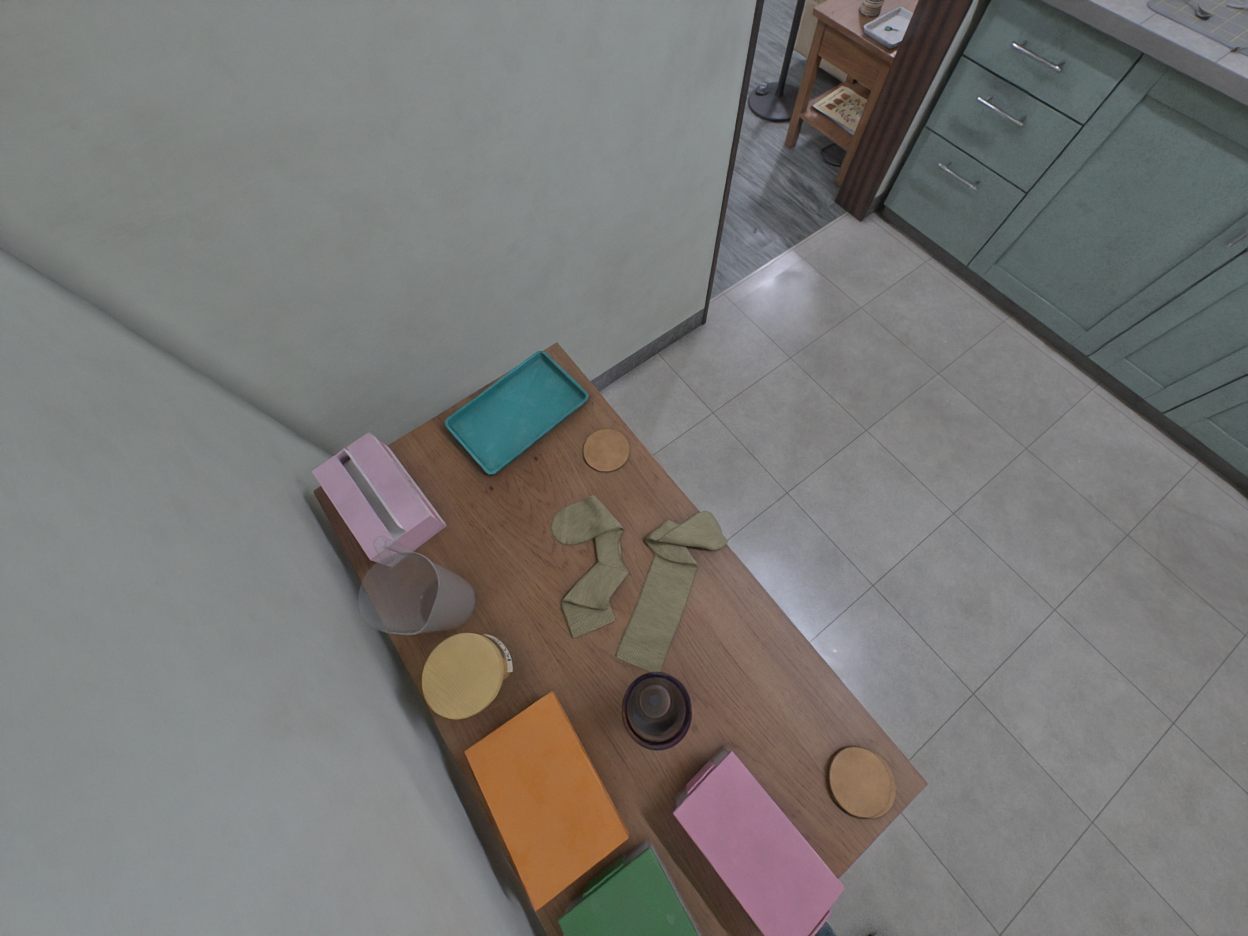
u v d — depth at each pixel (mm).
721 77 1045
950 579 1520
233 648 501
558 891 600
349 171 742
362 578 812
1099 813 1286
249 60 586
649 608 785
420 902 509
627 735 719
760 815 621
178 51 546
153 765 359
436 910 522
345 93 667
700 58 976
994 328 1874
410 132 753
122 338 685
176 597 477
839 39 1815
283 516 773
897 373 1804
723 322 1902
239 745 434
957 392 1770
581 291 1297
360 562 822
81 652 364
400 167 782
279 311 837
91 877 287
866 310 1915
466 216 921
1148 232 1414
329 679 612
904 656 1437
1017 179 1593
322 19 598
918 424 1724
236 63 581
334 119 681
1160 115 1263
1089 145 1403
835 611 1488
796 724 722
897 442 1699
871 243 2045
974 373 1800
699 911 641
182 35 539
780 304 1932
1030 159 1534
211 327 789
